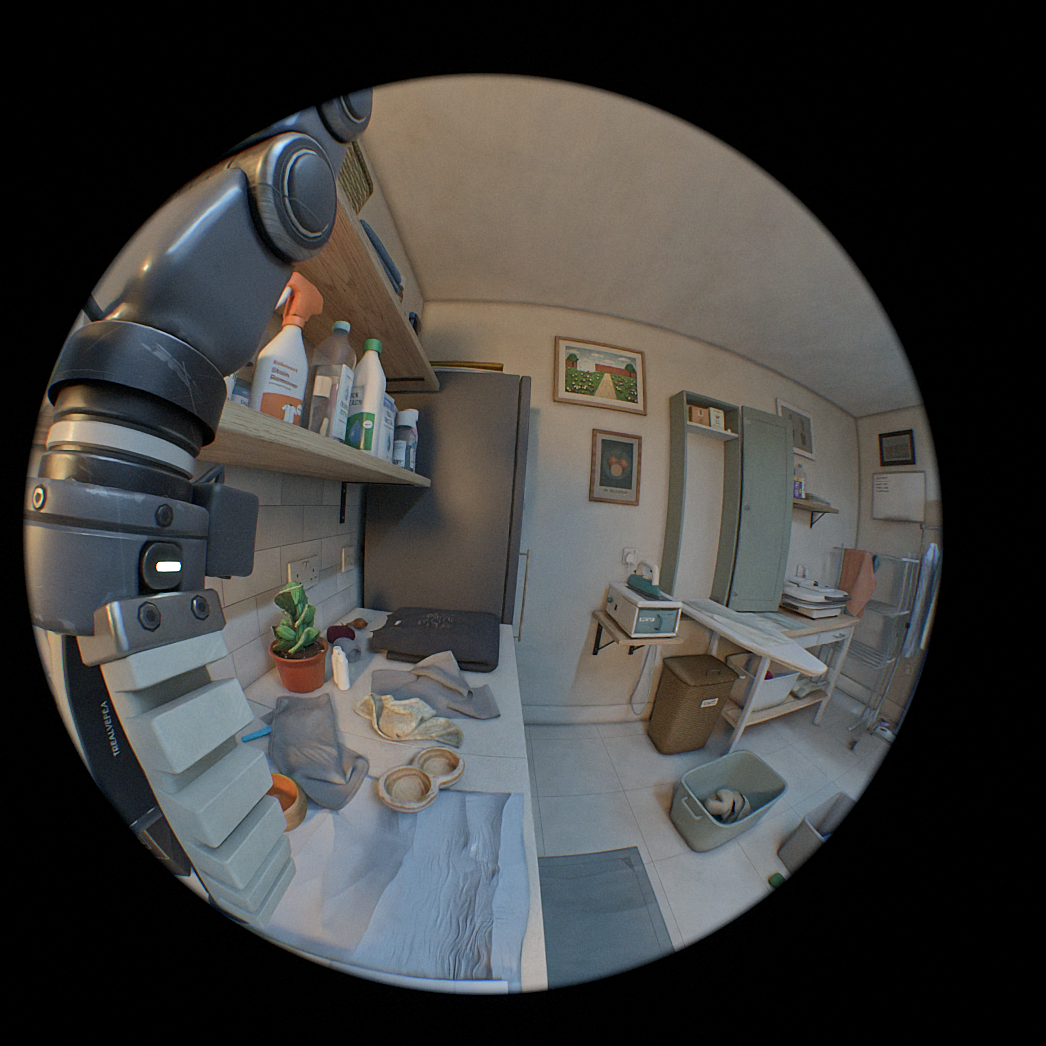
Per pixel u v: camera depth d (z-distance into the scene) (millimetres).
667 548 1569
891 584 1051
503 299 1504
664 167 436
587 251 1007
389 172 597
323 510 857
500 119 379
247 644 529
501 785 385
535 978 81
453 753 409
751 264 707
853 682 1247
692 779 930
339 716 505
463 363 1160
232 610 490
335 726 473
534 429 1598
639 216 714
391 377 919
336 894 161
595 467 1585
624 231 824
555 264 1143
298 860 190
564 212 793
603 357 1522
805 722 1201
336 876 186
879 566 1209
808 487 1517
